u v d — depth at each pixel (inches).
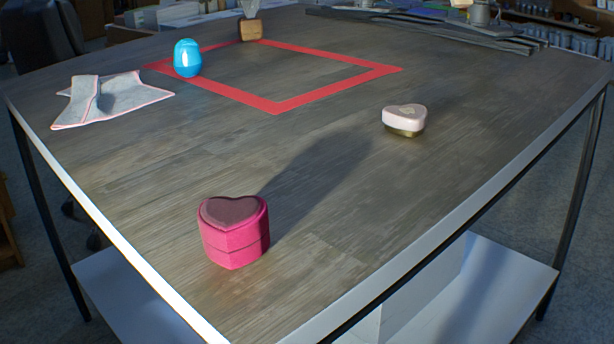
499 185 21.76
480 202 20.55
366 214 18.63
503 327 43.65
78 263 55.44
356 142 24.43
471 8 43.92
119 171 22.78
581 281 60.03
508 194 82.25
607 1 132.13
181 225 18.44
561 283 60.30
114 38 108.16
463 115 27.21
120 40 105.56
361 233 17.54
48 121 30.15
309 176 21.51
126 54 45.99
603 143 99.44
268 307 14.33
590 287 58.64
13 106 34.63
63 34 54.68
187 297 14.78
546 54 40.52
